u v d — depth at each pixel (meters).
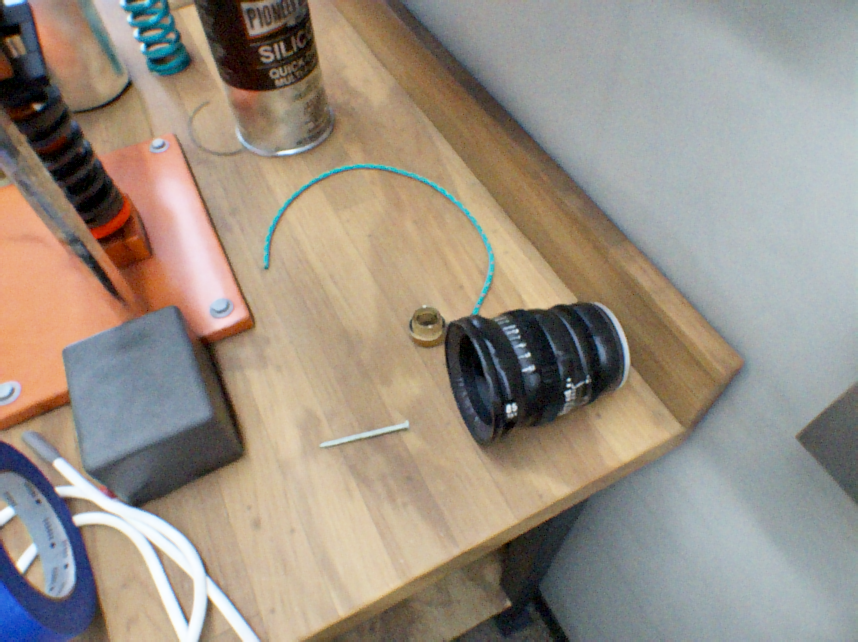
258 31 0.502
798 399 0.344
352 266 0.522
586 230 0.440
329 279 0.514
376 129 0.627
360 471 0.417
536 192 0.485
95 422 0.366
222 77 0.554
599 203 0.447
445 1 0.538
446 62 0.554
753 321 0.352
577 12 0.384
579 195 0.451
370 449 0.426
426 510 0.400
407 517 0.398
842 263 0.284
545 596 1.093
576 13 0.385
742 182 0.319
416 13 0.604
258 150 0.604
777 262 0.319
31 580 0.381
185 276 0.500
